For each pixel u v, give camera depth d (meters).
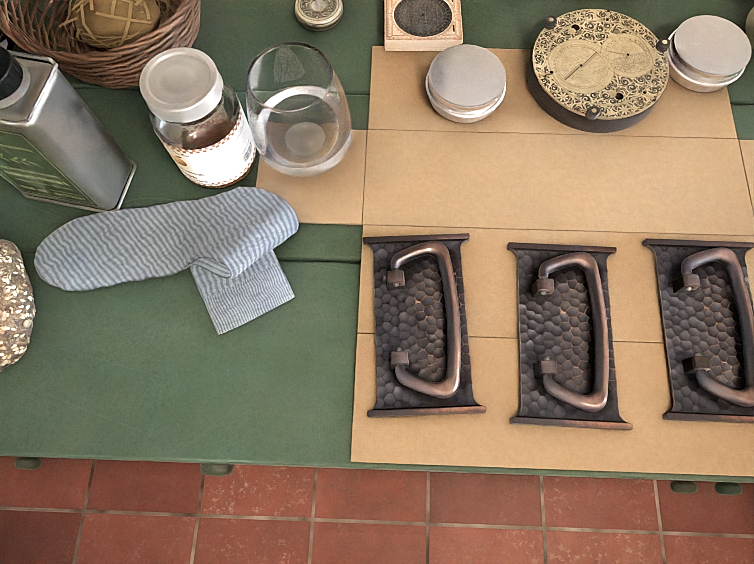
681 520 1.233
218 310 0.454
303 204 0.488
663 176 0.495
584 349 0.440
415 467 0.418
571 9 0.562
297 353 0.447
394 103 0.522
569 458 0.417
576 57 0.512
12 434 0.428
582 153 0.503
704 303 0.452
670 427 0.424
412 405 0.426
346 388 0.438
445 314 0.450
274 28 0.556
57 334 0.454
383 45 0.548
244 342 0.451
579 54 0.513
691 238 0.475
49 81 0.379
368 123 0.515
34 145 0.392
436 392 0.418
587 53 0.513
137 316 0.458
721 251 0.453
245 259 0.446
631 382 0.435
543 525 1.231
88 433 0.428
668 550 1.213
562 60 0.511
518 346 0.445
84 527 1.236
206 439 0.426
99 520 1.240
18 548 1.222
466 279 0.464
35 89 0.377
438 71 0.502
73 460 1.283
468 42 0.549
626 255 0.470
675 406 0.425
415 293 0.457
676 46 0.511
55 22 0.542
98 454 0.423
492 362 0.441
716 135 0.509
